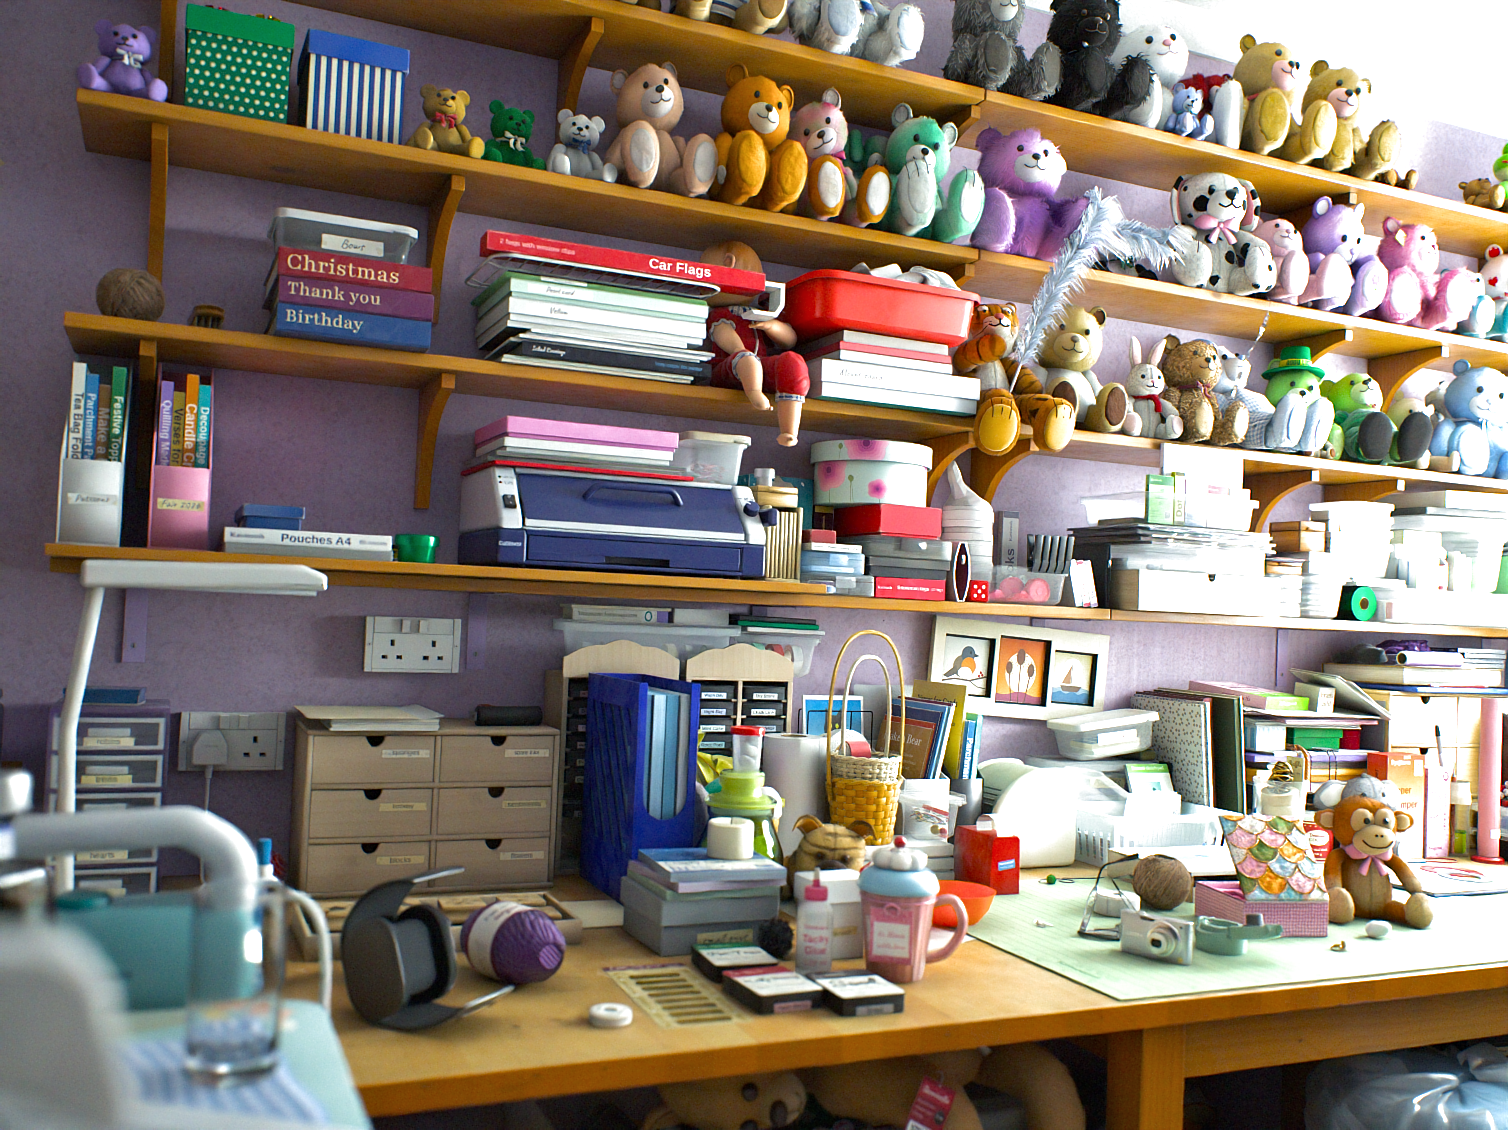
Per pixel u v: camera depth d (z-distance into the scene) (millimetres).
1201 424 2400
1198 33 2752
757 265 2154
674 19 2050
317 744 1835
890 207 2251
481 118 2146
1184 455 2440
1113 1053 1568
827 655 2397
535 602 2176
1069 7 2399
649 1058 1255
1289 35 2827
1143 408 2439
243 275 1995
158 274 1918
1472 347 2792
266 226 2010
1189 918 1930
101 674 1912
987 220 2241
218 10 1804
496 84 2157
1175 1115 1541
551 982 1478
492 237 1899
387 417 2081
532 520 1874
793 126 2214
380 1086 1153
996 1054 1597
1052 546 2312
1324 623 2602
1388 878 1983
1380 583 2657
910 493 2217
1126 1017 1488
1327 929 1848
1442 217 2816
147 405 1876
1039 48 2284
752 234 2182
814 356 2237
